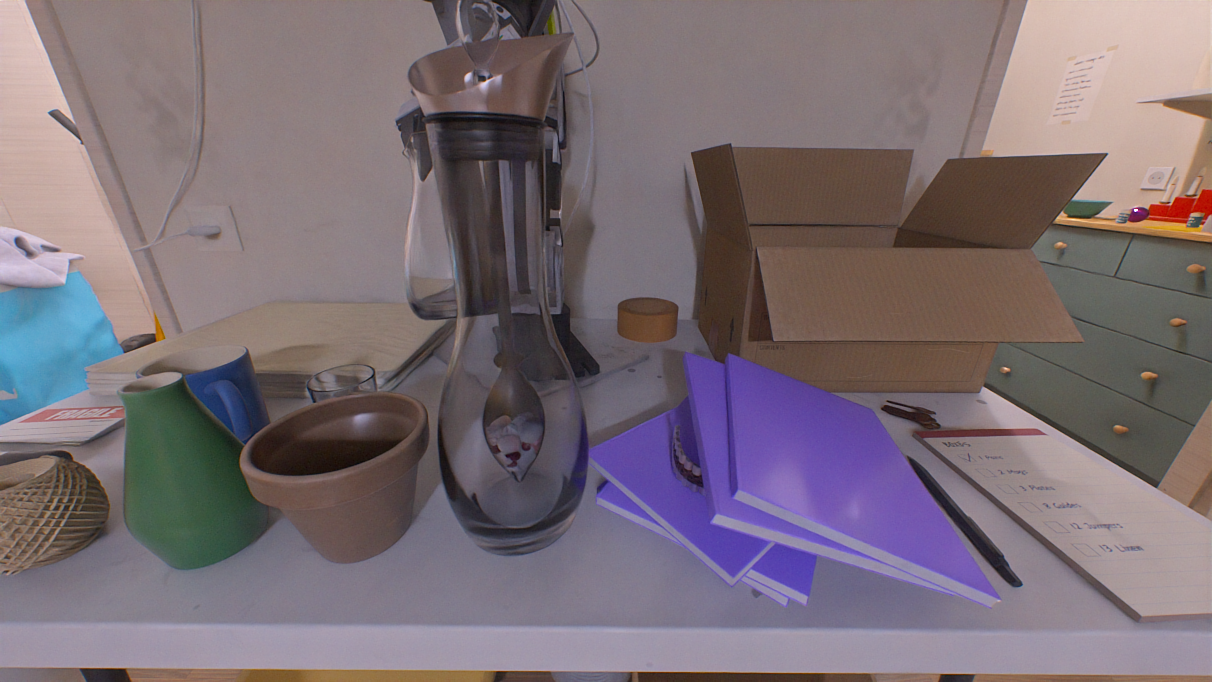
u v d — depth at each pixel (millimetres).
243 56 686
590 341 695
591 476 402
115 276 2266
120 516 349
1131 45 1809
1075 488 384
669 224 786
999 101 2432
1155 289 1383
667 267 816
